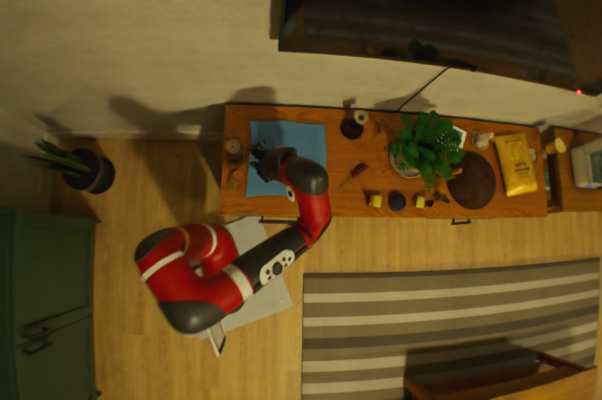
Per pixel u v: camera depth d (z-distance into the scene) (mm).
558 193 1322
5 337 894
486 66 808
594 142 1177
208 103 1307
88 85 1100
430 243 1788
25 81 1017
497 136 1326
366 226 1775
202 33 830
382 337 1688
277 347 1647
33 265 1066
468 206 1272
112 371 1556
